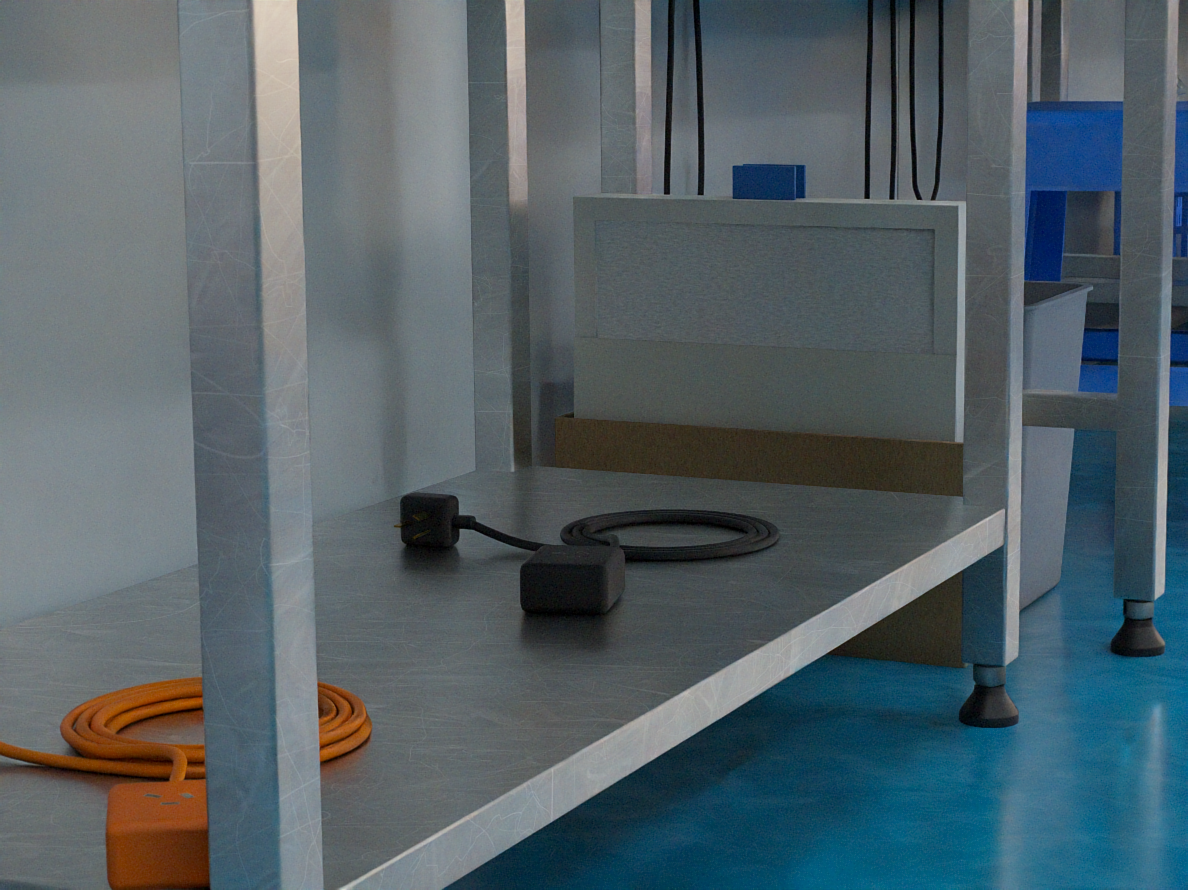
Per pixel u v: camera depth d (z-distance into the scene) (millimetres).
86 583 1953
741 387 2395
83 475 1941
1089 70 4281
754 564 1906
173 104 2014
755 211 2366
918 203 2306
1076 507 3063
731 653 1646
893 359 2328
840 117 3286
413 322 2363
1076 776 2002
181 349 2044
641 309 2434
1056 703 2210
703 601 1790
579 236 2446
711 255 2395
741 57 2994
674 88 2836
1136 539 2351
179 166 2026
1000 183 2068
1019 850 1829
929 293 2310
